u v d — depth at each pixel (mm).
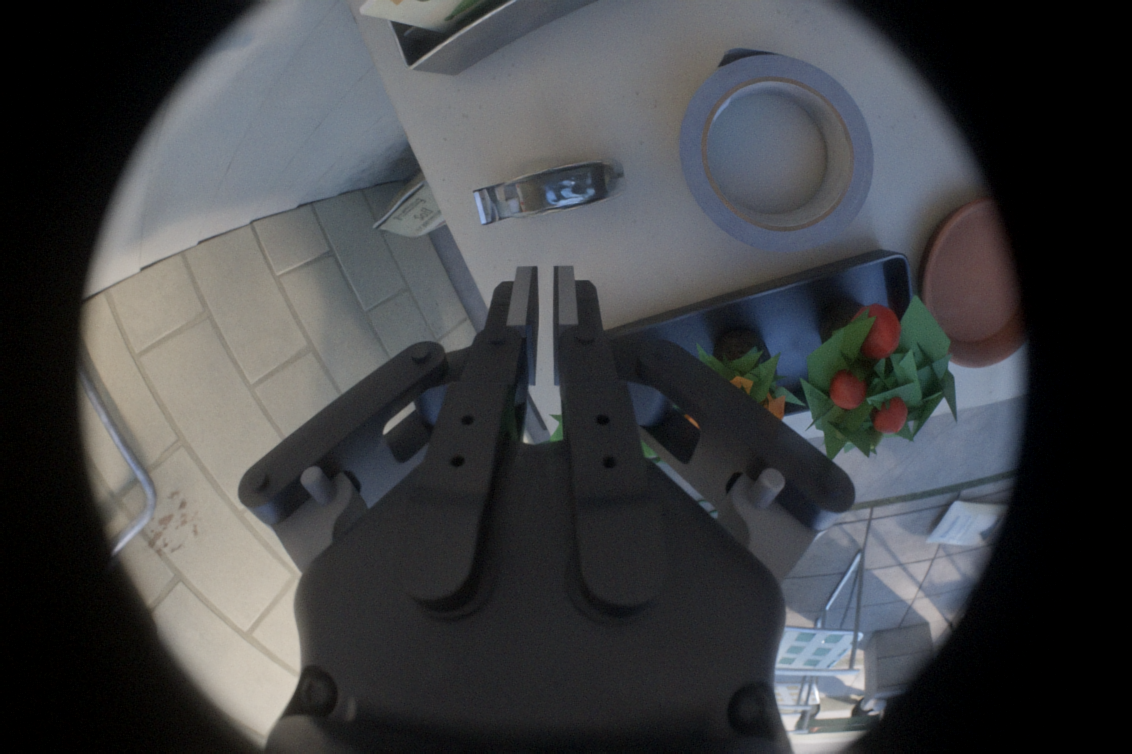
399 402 81
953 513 917
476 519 51
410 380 84
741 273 243
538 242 290
